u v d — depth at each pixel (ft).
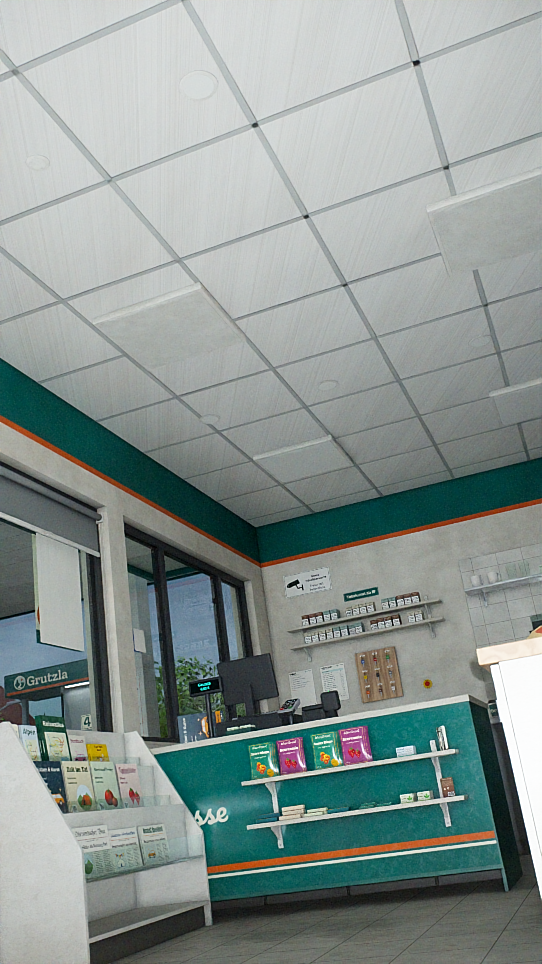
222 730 16.783
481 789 13.972
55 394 16.904
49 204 11.871
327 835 14.603
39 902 11.704
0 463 14.992
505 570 23.339
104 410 17.802
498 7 9.844
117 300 14.219
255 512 24.999
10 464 15.214
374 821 14.404
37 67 9.778
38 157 11.022
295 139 11.355
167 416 18.449
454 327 16.527
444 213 12.997
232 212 12.545
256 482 22.774
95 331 14.983
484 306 15.934
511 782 19.847
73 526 16.548
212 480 22.231
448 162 12.167
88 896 13.884
